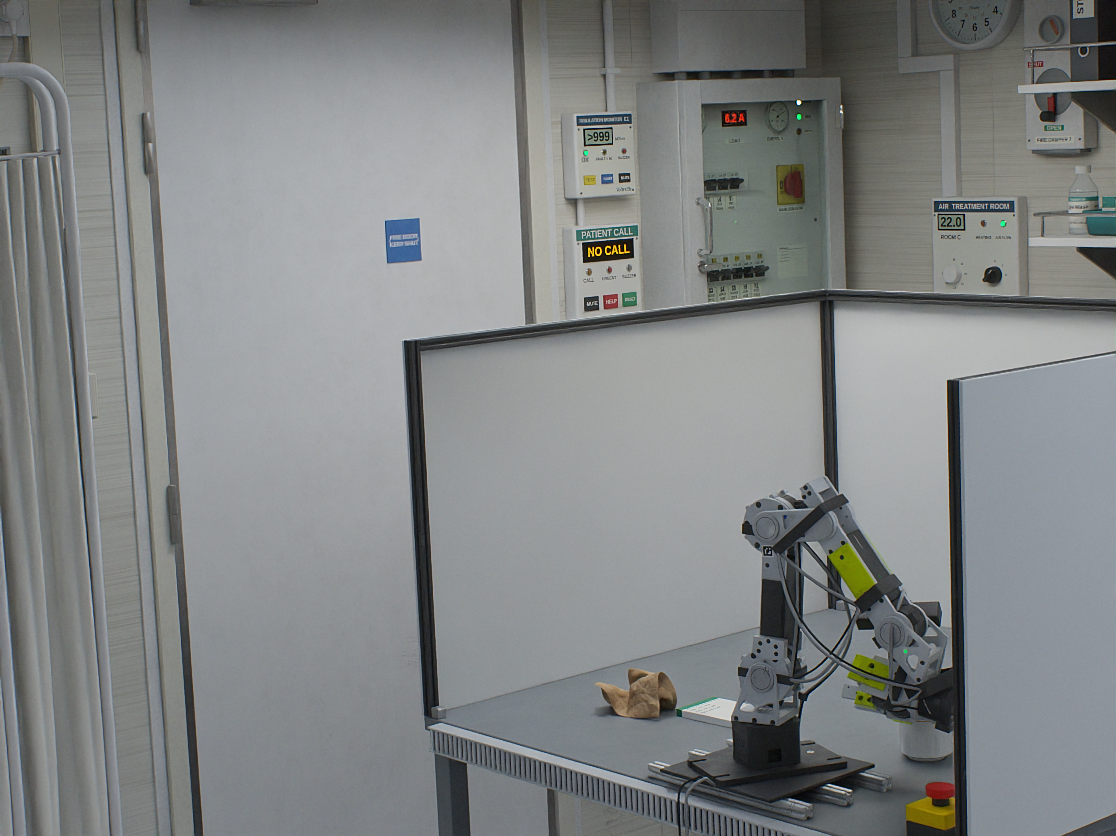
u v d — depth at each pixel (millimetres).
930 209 4852
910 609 3067
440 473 3664
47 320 3250
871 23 4918
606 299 4601
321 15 4127
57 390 3272
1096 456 2914
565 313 4587
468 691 3739
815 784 3116
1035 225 4636
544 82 4498
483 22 4384
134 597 3955
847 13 4970
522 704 3721
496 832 4563
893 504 4210
